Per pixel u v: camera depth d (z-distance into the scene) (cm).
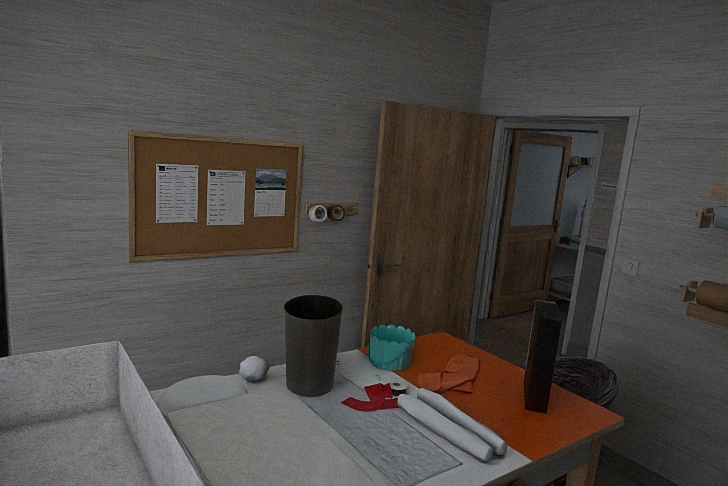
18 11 212.8
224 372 301.7
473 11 355.5
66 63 226.1
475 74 368.7
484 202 377.5
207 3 254.6
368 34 311.1
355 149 322.7
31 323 238.9
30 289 235.8
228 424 141.1
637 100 286.3
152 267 265.5
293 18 281.8
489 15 364.8
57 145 230.4
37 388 146.9
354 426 160.9
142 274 263.3
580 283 462.5
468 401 183.4
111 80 237.4
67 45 224.9
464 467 145.0
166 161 257.6
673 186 273.4
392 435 157.6
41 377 147.0
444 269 367.6
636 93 286.5
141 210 255.5
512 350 478.3
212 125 268.3
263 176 289.2
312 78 295.7
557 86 325.7
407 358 204.5
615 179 432.0
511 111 353.4
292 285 316.4
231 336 299.6
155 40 244.6
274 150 290.0
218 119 269.5
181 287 276.5
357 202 331.9
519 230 561.4
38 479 125.7
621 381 301.4
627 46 289.3
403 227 337.0
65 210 237.5
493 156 377.8
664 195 277.2
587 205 452.0
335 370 199.0
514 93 352.4
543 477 164.4
